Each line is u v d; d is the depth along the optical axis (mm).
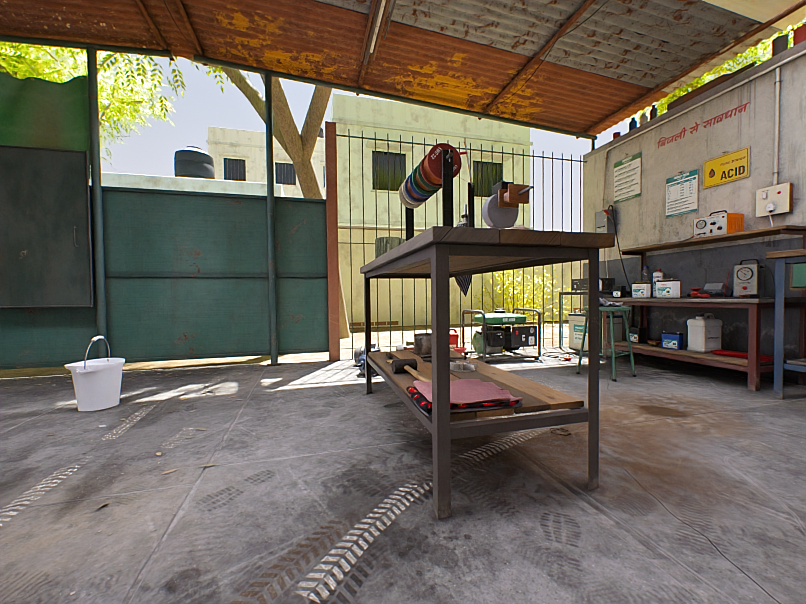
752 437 1410
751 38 2499
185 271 2895
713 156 2687
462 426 944
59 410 1861
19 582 732
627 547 811
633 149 3345
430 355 1936
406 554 797
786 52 2268
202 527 900
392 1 2312
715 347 2471
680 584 706
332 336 3171
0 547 836
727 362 2198
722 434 1443
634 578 723
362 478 1131
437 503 924
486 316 3107
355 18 2447
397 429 1540
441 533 866
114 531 888
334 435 1482
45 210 2522
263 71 2951
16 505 1006
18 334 2613
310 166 4080
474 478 1123
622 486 1066
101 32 2608
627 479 1105
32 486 1107
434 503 947
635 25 2421
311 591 701
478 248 940
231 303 2993
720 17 2327
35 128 2673
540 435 1458
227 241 2974
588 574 734
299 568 760
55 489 1088
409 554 797
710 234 2520
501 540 839
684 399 1918
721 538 836
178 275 2863
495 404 1007
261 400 1996
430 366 1639
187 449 1363
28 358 2632
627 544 820
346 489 1068
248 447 1374
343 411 1789
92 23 2526
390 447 1359
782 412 1695
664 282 2631
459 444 1378
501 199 1229
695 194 2809
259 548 822
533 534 858
